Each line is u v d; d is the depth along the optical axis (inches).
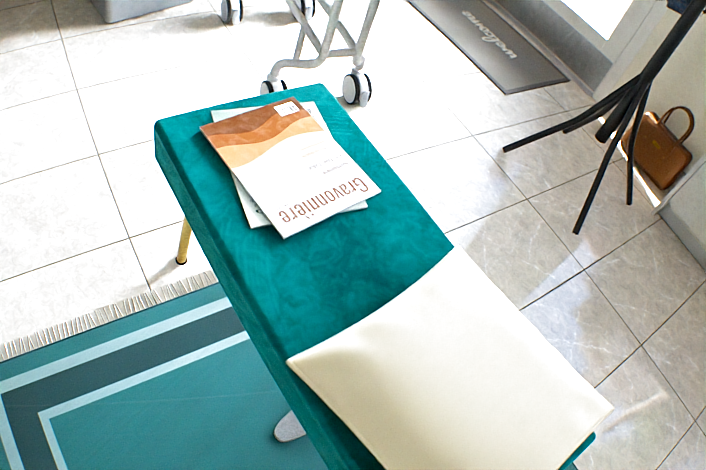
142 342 43.49
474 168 69.19
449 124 73.34
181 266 49.19
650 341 60.00
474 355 27.60
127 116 58.31
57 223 47.73
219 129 36.56
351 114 68.80
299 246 33.02
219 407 42.21
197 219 33.51
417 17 89.91
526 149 75.17
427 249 35.67
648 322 61.80
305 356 26.97
